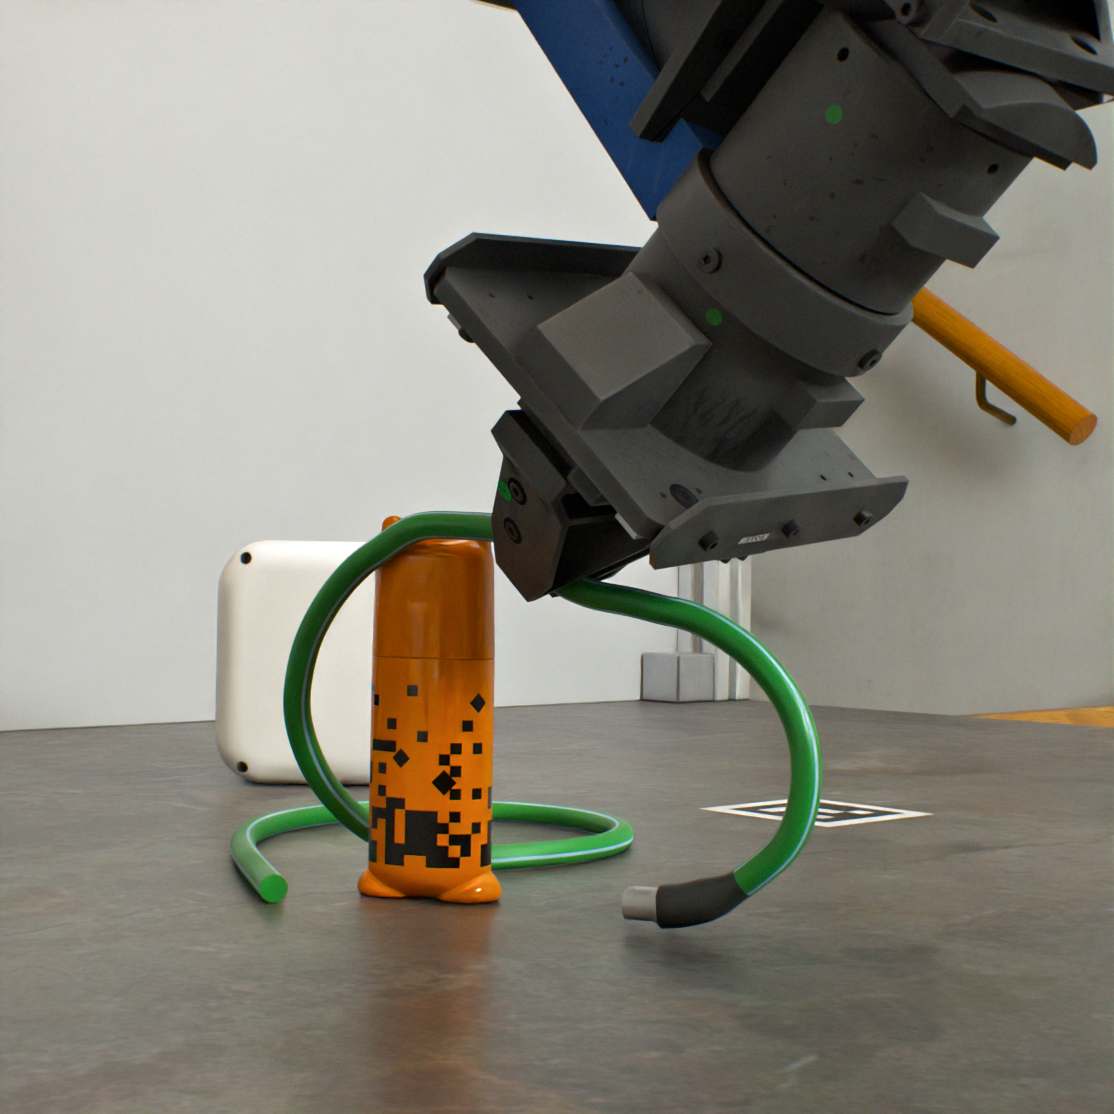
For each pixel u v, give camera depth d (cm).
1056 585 214.2
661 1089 31.8
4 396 100.7
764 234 40.2
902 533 230.0
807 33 40.3
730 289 40.6
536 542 45.4
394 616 50.1
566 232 130.9
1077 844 63.2
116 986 39.0
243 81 111.6
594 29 44.3
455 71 123.5
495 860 54.9
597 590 46.9
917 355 228.9
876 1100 31.3
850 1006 38.3
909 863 58.2
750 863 44.8
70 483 103.6
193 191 109.2
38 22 102.1
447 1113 30.1
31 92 101.8
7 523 100.9
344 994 38.6
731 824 67.0
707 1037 35.5
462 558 49.7
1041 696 215.3
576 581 47.2
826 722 117.6
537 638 128.9
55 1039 34.5
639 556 46.8
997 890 53.3
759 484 43.8
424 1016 36.8
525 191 128.1
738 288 40.5
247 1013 36.8
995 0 38.4
